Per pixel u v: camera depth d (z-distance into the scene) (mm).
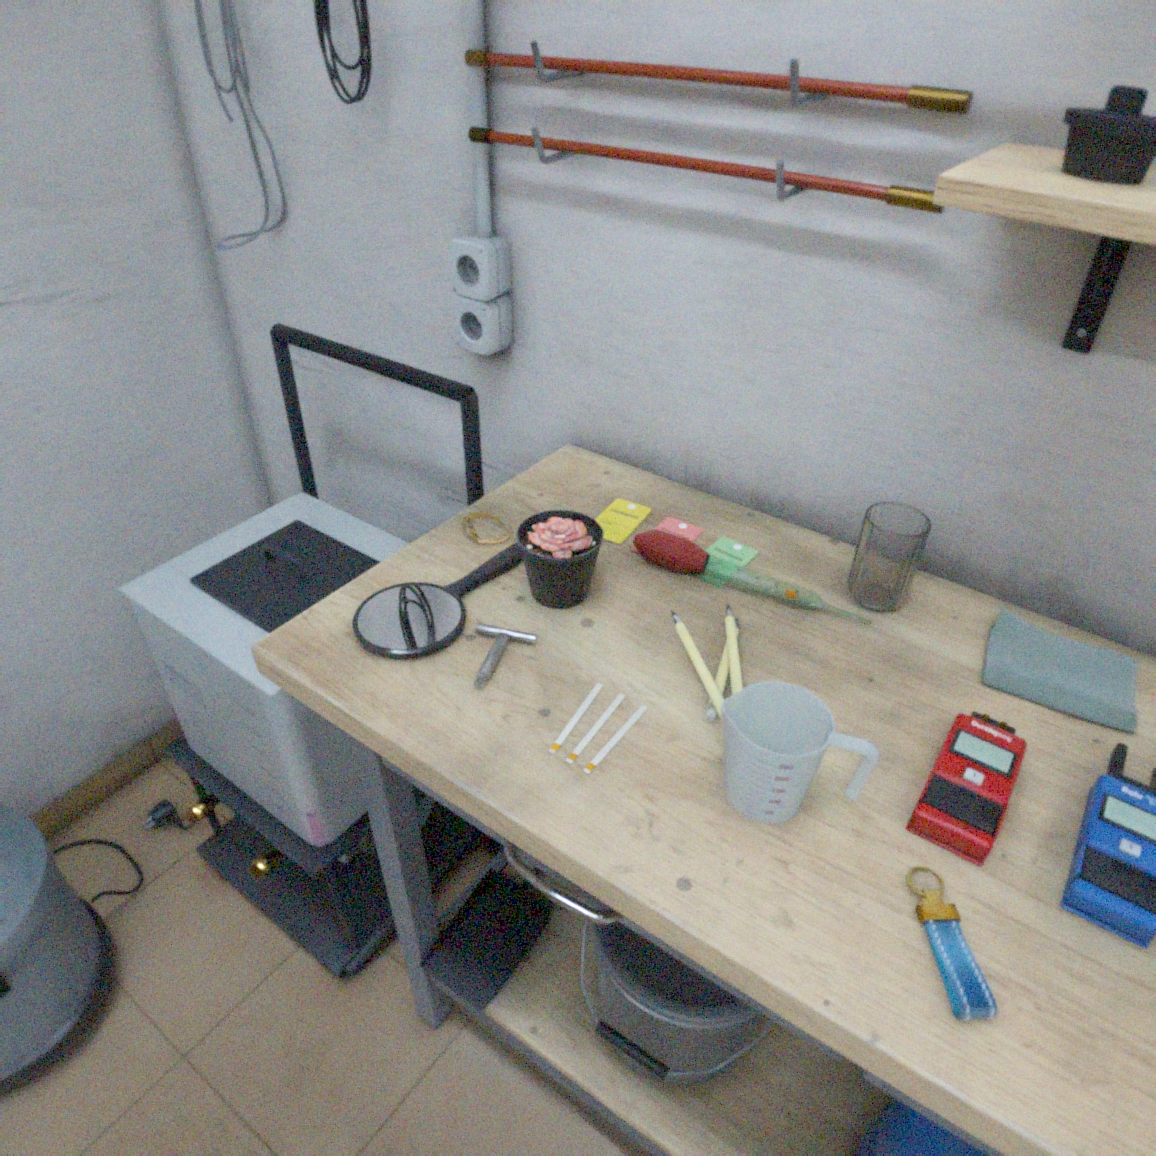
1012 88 640
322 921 1380
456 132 991
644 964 913
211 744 1244
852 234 777
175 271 1385
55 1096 1200
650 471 1078
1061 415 744
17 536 1328
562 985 1132
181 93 1262
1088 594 811
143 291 1353
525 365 1118
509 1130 1190
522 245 1018
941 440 826
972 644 806
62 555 1407
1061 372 726
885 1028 505
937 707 735
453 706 728
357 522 1288
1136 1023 504
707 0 746
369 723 710
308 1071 1250
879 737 705
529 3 850
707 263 883
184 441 1527
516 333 1098
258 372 1529
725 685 755
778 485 971
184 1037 1284
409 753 687
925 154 704
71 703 1527
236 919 1456
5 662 1388
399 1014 1328
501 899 1237
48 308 1237
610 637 807
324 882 1441
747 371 920
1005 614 823
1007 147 632
